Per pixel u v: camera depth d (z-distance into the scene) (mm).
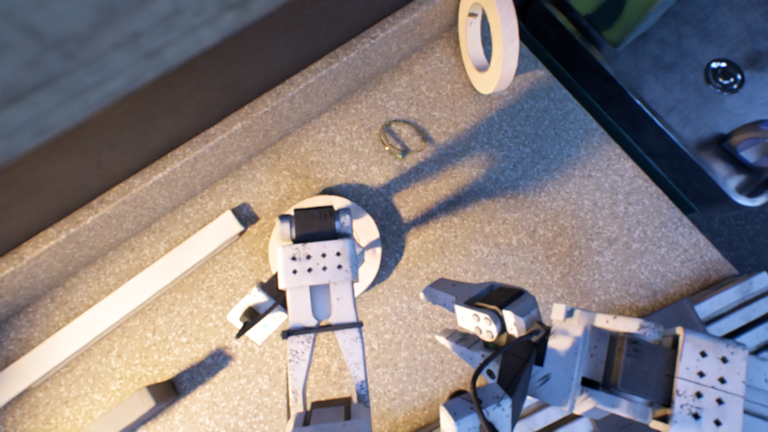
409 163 533
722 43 705
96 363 460
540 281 503
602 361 257
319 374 467
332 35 455
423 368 474
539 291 500
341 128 540
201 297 482
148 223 491
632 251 517
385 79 560
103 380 457
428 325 485
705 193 632
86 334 455
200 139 443
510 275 504
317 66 470
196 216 504
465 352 331
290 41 419
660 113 668
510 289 302
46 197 382
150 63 59
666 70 688
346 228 300
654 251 518
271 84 456
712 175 607
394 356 475
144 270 474
